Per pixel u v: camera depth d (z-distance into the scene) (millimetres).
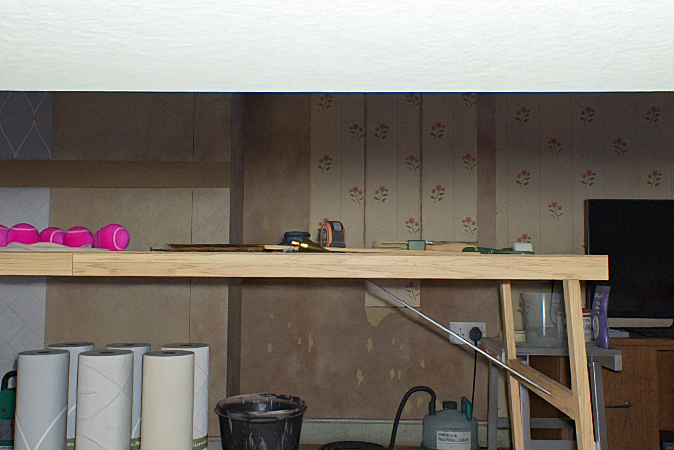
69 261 1096
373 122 2729
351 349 2673
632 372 2230
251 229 2715
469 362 2658
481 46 154
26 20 141
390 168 2715
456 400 2650
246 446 2034
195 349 1385
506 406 2643
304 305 2690
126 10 134
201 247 1534
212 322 2396
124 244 1421
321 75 178
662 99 2703
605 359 1821
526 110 2715
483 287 2675
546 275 1074
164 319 2401
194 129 2443
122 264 1094
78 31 147
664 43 152
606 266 1072
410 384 2658
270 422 2011
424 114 2725
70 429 1381
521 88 190
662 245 2375
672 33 145
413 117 2726
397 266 1081
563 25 141
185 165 2423
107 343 2401
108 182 2427
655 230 2379
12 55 164
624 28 142
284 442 2060
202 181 2418
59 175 2433
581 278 1072
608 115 2705
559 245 2677
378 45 154
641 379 2228
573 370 1097
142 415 1268
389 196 2708
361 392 2662
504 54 160
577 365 1084
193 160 2435
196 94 2451
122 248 1422
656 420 2218
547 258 1076
